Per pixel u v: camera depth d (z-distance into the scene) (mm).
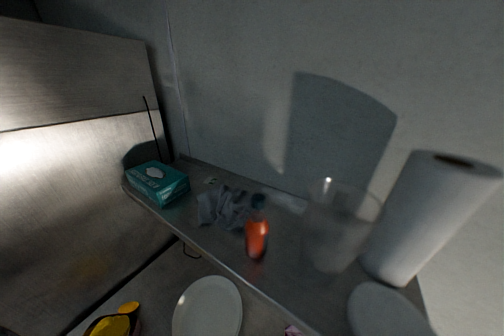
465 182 197
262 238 333
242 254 382
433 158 237
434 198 223
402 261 279
